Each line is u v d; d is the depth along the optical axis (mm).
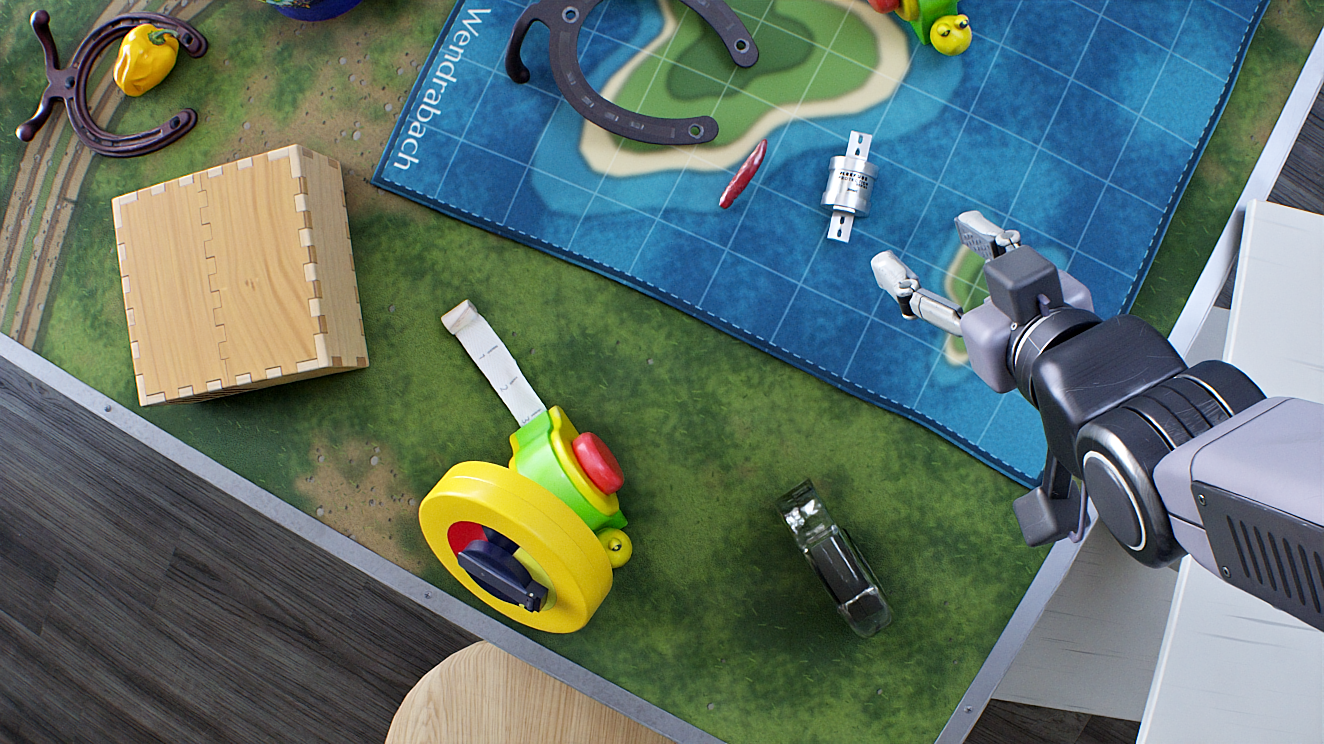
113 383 681
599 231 625
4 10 648
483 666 936
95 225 665
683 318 632
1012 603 637
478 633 677
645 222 623
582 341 641
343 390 662
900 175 603
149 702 1722
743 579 653
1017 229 600
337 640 1659
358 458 668
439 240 641
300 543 1641
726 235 619
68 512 1684
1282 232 563
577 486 592
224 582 1667
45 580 1711
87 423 1654
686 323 633
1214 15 563
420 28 621
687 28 602
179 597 1682
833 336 620
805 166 608
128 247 599
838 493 638
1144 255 591
